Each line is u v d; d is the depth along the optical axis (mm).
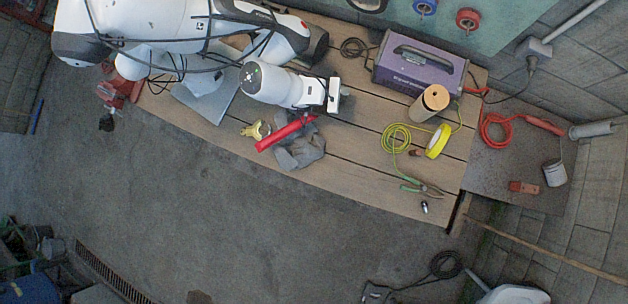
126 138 1723
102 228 1580
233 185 1665
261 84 505
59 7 231
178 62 674
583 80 705
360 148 869
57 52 241
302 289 1539
